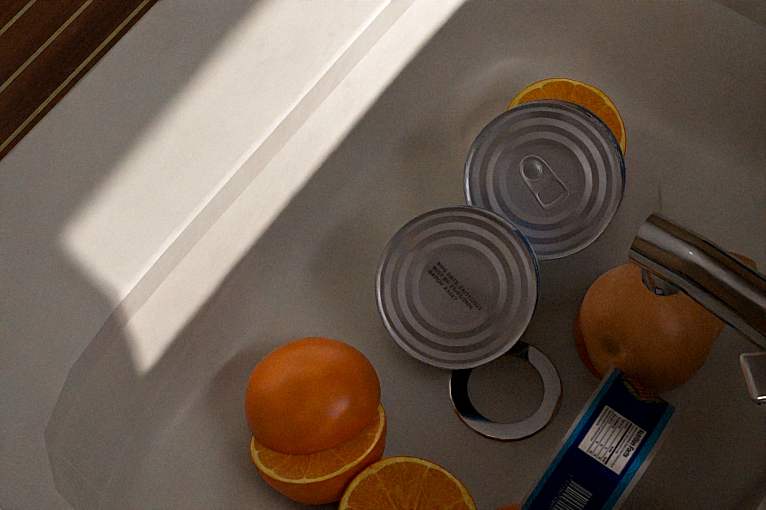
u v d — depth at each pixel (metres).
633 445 0.872
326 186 1.021
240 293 0.993
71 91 0.945
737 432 0.985
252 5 0.974
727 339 1.014
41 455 0.844
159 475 0.965
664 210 1.054
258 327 1.009
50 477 0.840
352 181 1.043
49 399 0.858
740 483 0.967
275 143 0.948
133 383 0.936
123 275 0.891
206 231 0.931
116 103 0.941
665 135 1.077
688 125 1.073
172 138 0.931
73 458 0.893
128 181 0.918
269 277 1.011
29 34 2.051
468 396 0.994
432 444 0.980
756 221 1.051
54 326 0.877
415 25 1.020
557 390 0.996
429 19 1.029
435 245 0.966
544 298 1.026
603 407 0.878
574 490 0.874
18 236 0.901
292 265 1.023
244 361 1.000
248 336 1.006
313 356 0.946
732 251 1.041
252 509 0.959
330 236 1.038
